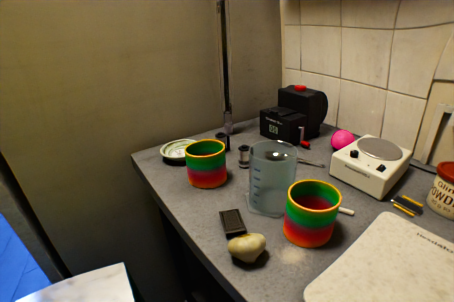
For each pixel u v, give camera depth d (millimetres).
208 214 393
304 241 310
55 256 616
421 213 339
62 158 519
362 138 504
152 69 587
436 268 235
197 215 392
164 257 813
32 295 377
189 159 445
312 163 518
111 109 560
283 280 268
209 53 661
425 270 233
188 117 694
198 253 340
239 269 290
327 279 241
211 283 850
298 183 347
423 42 426
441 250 255
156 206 728
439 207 330
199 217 387
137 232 717
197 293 806
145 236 739
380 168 386
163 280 849
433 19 407
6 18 380
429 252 253
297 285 258
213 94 715
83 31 454
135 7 500
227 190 453
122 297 376
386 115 551
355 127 649
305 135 623
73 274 621
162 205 441
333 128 708
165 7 542
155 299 860
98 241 644
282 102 663
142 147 643
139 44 544
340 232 331
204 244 333
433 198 340
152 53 572
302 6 658
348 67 608
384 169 383
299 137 611
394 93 513
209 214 393
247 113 812
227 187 461
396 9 447
